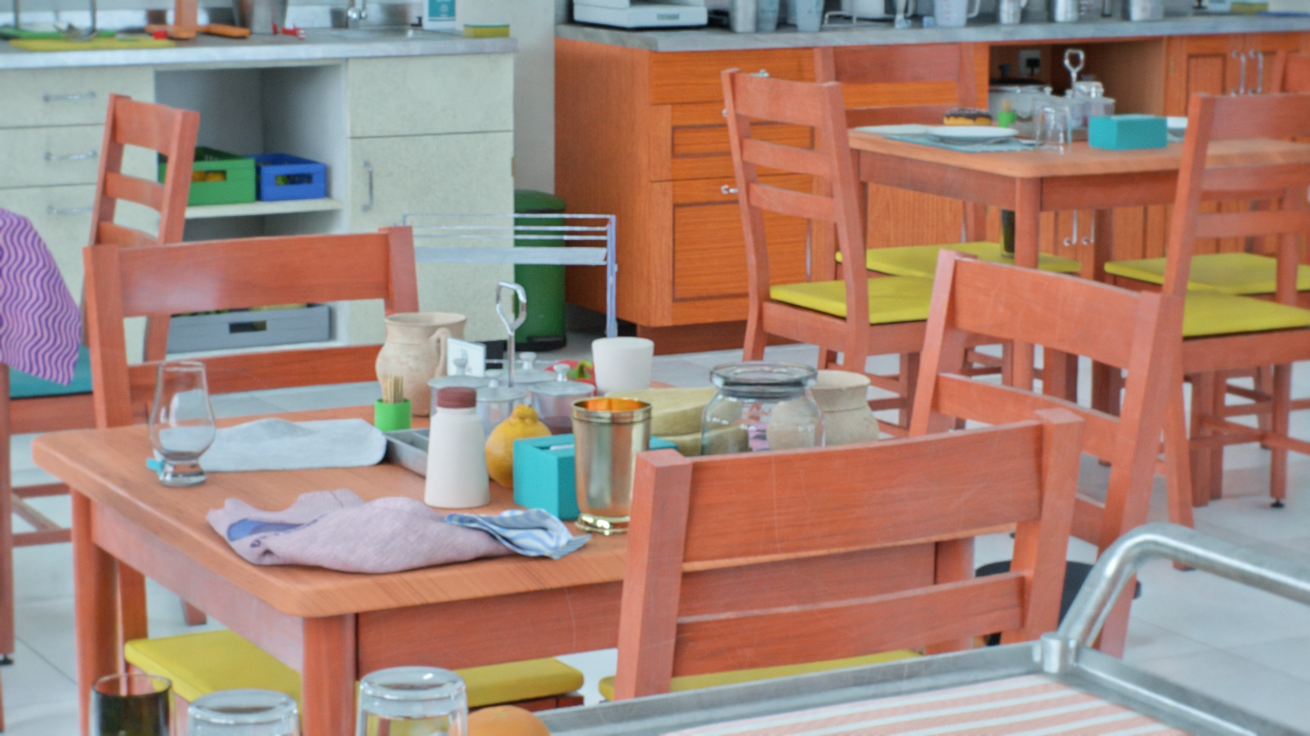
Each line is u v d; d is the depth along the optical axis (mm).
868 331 6019
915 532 2482
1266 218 5837
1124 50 8952
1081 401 7587
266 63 7513
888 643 2510
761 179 8206
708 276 8182
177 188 5268
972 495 2512
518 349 8261
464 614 2709
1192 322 5912
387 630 2676
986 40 8477
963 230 8543
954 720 1942
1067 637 2083
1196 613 5530
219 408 7444
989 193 6103
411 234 3743
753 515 2414
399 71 7661
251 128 8099
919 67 7028
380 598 2619
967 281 3517
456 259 7063
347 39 7690
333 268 3710
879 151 6377
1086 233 8738
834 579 2888
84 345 5600
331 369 3708
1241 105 5733
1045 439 2546
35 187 7267
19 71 7206
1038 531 2565
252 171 7595
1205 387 6352
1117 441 3245
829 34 8201
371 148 7657
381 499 2701
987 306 3493
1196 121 5695
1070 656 2079
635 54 8076
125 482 2996
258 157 7902
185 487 2974
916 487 2476
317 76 7752
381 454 3080
